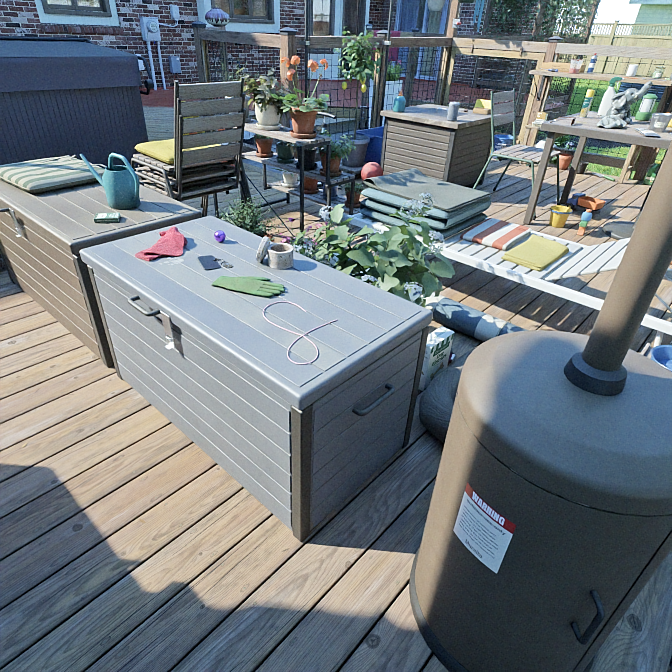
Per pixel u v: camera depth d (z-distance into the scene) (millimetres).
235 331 1292
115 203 2031
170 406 1729
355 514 1504
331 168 3038
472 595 992
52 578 1304
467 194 2659
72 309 2081
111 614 1232
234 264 1642
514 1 7563
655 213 681
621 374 822
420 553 1233
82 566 1334
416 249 1862
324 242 2053
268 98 2809
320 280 1568
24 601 1253
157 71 9368
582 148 4000
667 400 831
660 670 1178
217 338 1265
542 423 777
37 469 1605
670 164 652
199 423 1593
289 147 3245
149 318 1531
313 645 1187
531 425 780
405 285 1940
